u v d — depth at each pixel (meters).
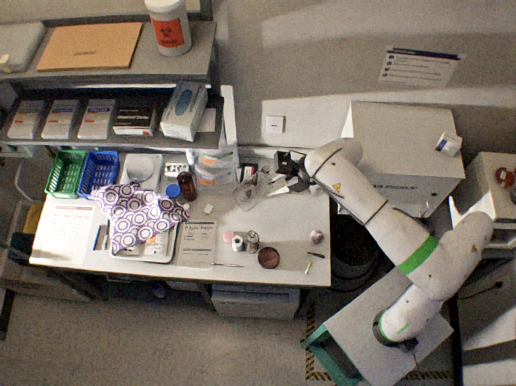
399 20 1.118
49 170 2.104
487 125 1.520
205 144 1.320
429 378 2.174
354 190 1.020
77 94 1.431
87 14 1.104
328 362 2.045
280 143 1.759
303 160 1.243
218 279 1.579
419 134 1.406
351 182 1.023
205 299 2.096
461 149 1.691
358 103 1.467
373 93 1.424
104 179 1.792
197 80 1.425
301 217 1.696
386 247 1.001
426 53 1.221
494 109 1.427
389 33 1.168
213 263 1.601
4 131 1.370
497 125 1.512
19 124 1.350
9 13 1.138
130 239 1.616
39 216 2.372
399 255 0.978
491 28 1.092
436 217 1.793
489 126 1.524
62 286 2.427
